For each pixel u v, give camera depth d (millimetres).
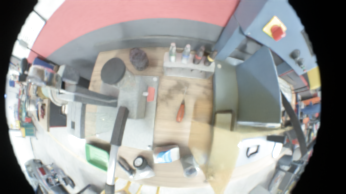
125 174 353
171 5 220
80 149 1260
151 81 396
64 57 470
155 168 354
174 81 404
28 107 347
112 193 137
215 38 342
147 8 235
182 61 314
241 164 295
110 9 215
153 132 367
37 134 1422
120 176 352
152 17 279
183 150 360
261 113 201
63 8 100
